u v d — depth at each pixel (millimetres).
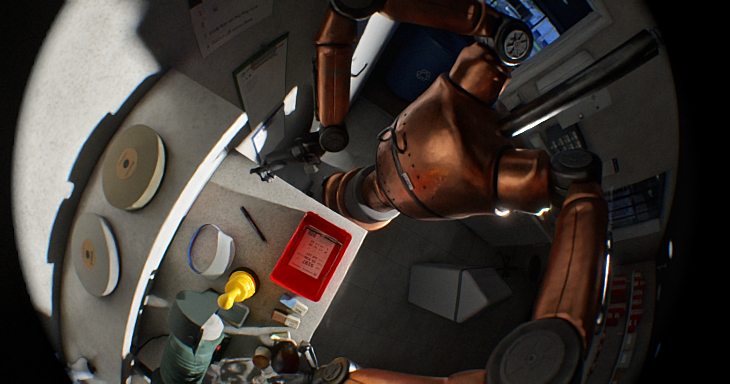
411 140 432
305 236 614
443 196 411
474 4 221
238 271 495
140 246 147
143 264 143
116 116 144
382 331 1442
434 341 1555
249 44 363
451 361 1544
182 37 187
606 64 110
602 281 80
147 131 161
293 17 425
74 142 75
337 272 624
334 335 1318
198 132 209
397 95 2157
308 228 619
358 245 671
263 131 766
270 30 390
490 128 370
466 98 360
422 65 1650
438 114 364
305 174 1201
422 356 1474
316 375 256
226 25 255
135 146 151
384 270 1595
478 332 1745
